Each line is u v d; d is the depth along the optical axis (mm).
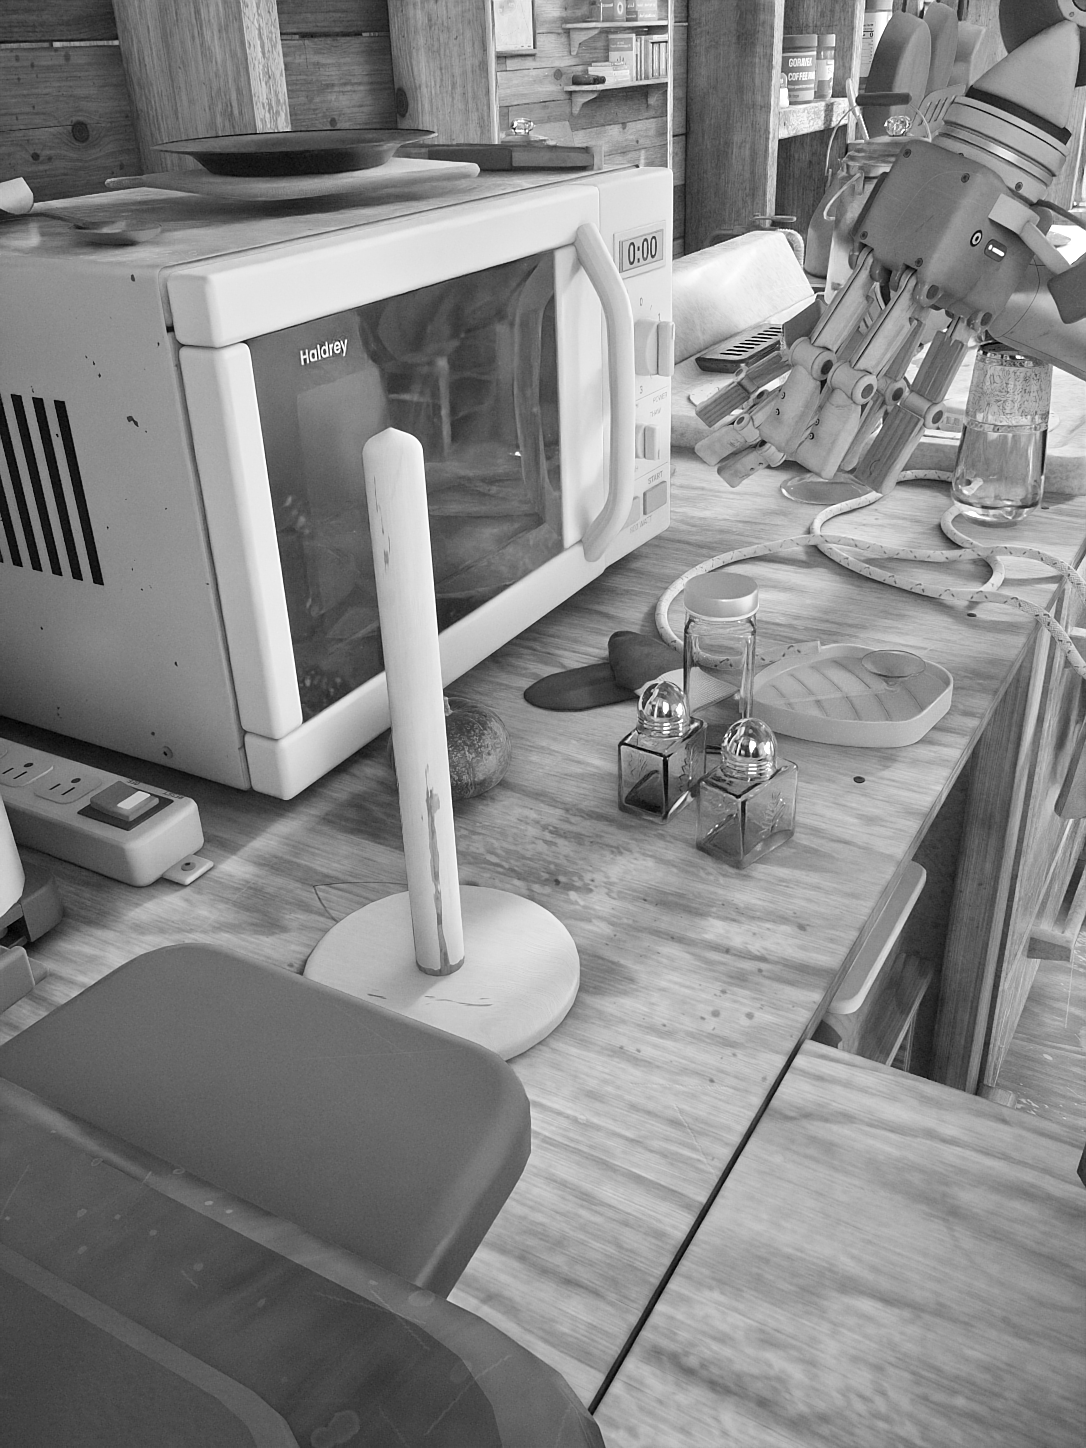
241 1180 120
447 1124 125
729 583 762
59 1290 98
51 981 623
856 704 826
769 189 2129
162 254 645
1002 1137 515
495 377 983
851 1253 469
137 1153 112
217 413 628
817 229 2160
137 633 732
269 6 1096
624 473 923
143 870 682
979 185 610
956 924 1335
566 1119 531
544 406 893
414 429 1044
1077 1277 456
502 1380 91
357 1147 123
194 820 707
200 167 1161
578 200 868
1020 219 629
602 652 931
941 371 692
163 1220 104
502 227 796
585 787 765
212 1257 101
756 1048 564
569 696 866
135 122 1176
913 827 714
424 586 509
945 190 619
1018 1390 420
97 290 632
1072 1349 432
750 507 1200
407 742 539
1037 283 957
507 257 808
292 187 766
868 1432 409
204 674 718
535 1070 557
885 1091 539
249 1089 131
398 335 733
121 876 688
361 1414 89
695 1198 493
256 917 662
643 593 1026
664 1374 429
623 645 904
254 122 1111
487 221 780
